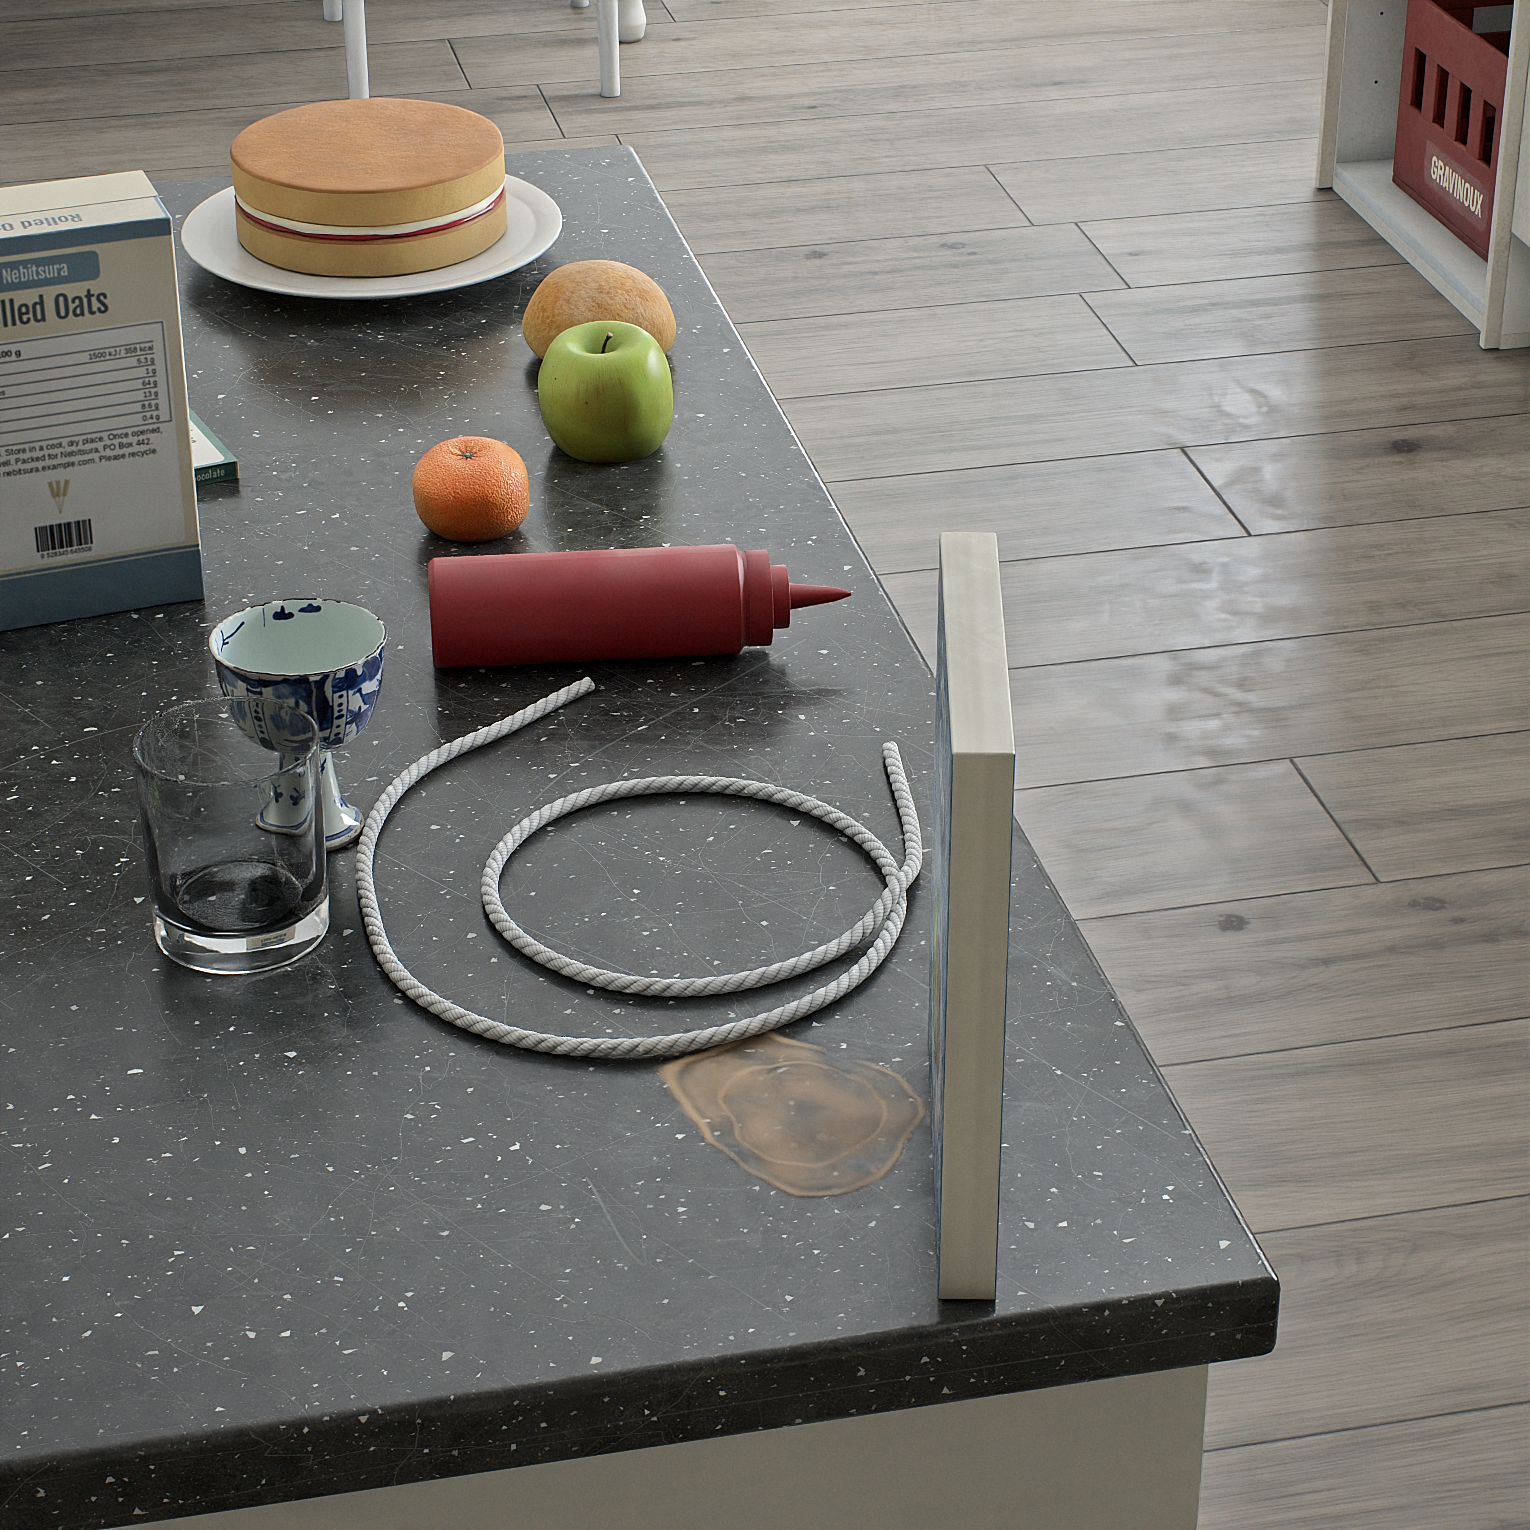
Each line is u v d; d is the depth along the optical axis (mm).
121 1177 1417
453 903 1595
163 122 5218
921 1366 1337
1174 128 5179
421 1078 1476
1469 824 3449
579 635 1765
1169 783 3520
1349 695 3677
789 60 5452
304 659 1646
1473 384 4370
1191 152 5091
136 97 5315
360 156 2212
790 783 1688
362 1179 1415
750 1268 1364
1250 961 3238
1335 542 3989
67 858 1630
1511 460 4177
